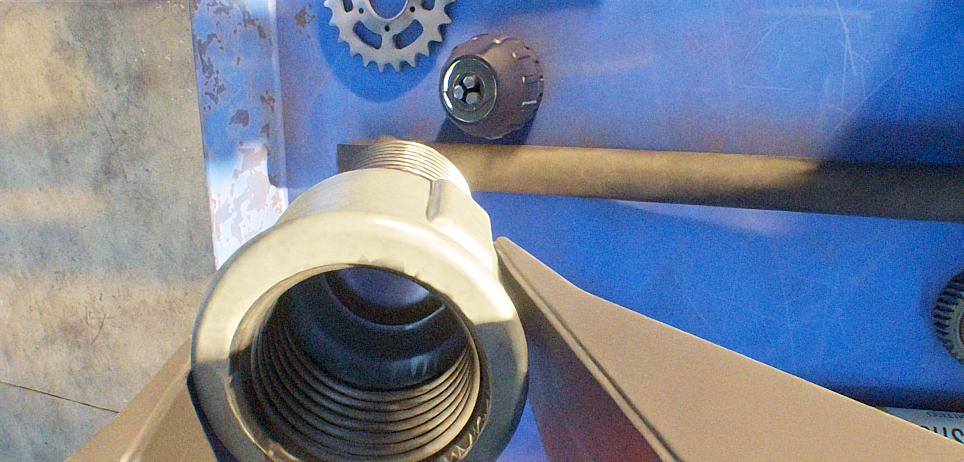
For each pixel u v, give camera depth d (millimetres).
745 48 244
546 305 77
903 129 234
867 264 250
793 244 257
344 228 67
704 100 253
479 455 81
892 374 258
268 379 83
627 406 55
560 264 292
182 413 73
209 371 74
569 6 260
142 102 1378
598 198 260
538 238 292
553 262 292
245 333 74
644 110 262
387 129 302
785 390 52
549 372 79
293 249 68
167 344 1552
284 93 314
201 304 71
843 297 256
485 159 267
